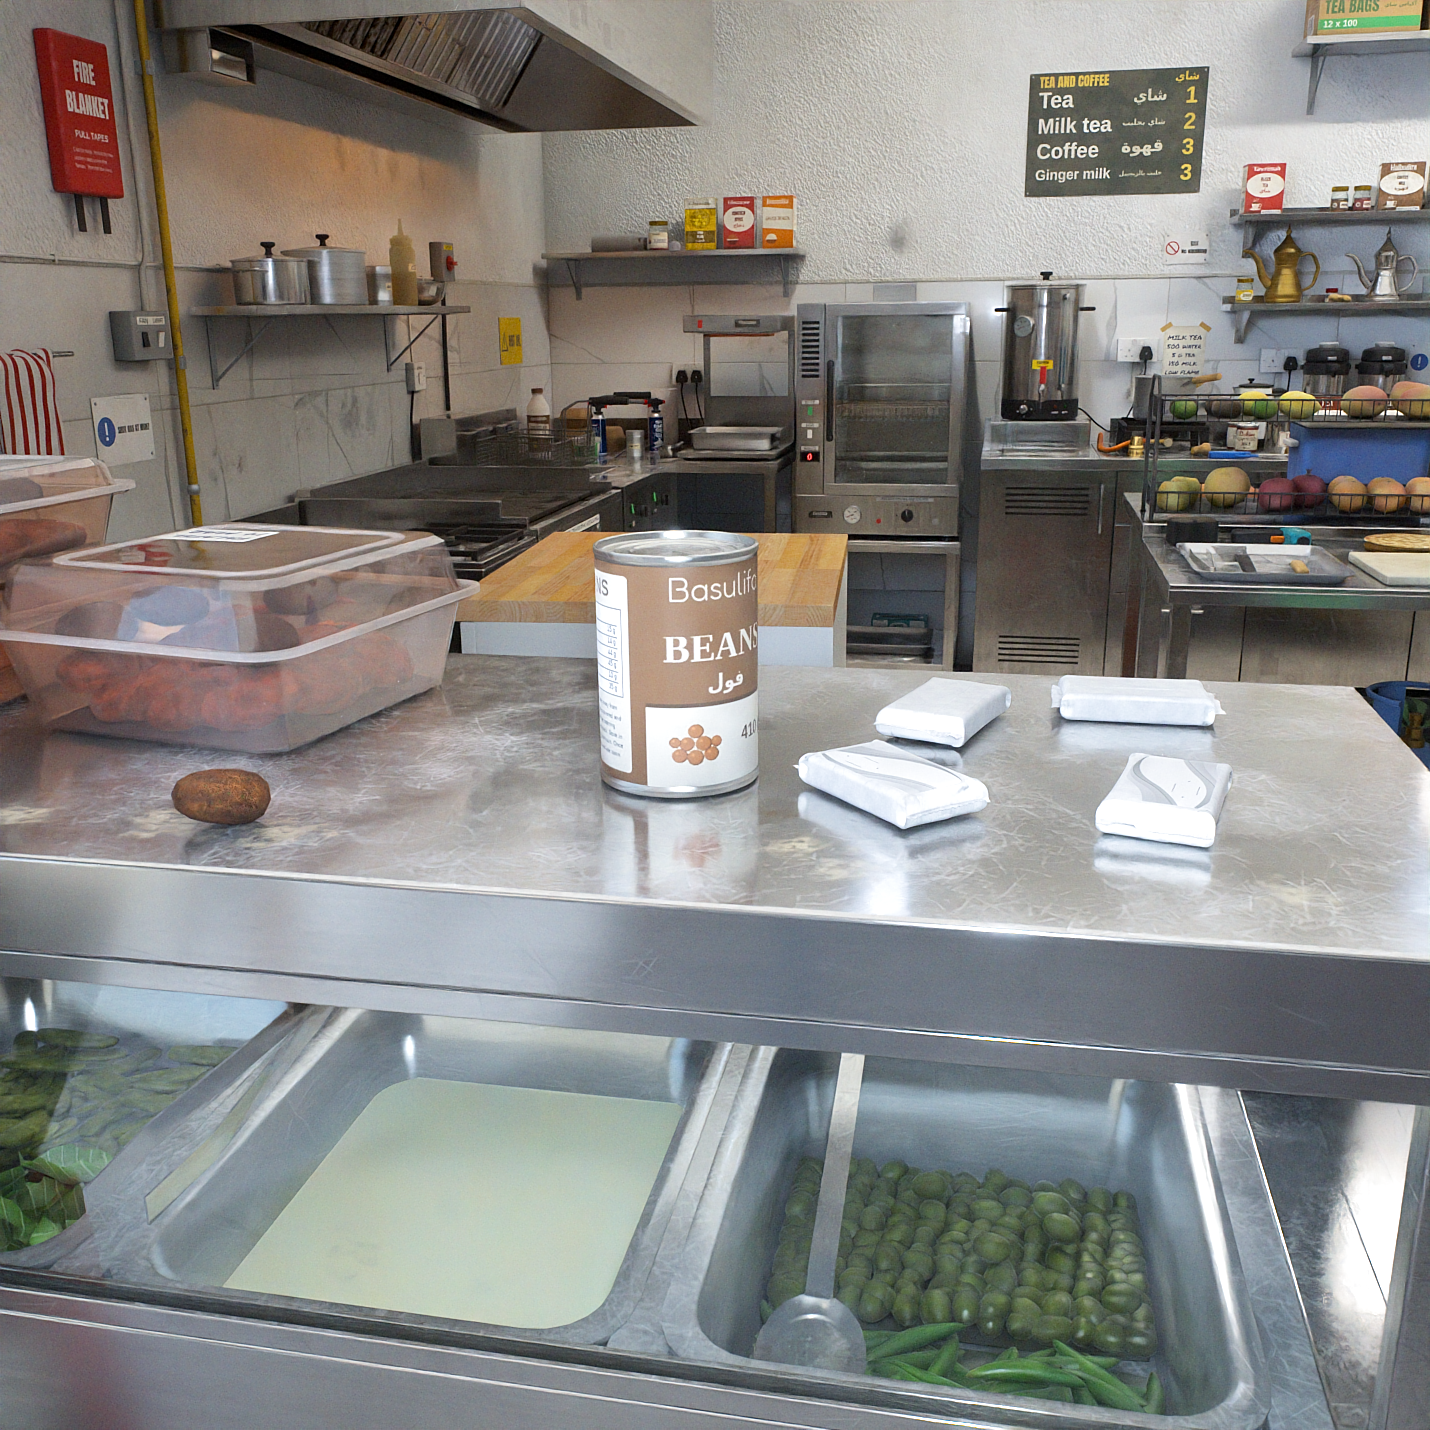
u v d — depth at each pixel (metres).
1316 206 4.987
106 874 0.568
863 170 5.258
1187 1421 0.572
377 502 3.566
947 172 5.201
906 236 5.291
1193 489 3.393
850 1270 0.785
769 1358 0.699
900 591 5.666
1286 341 5.127
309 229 3.686
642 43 3.649
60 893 0.576
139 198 2.936
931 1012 0.512
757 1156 0.789
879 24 5.110
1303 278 5.059
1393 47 4.705
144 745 0.721
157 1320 0.631
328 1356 0.617
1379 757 0.678
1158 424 3.250
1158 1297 0.766
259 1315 0.634
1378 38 4.578
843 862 0.557
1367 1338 0.620
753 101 5.269
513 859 0.564
